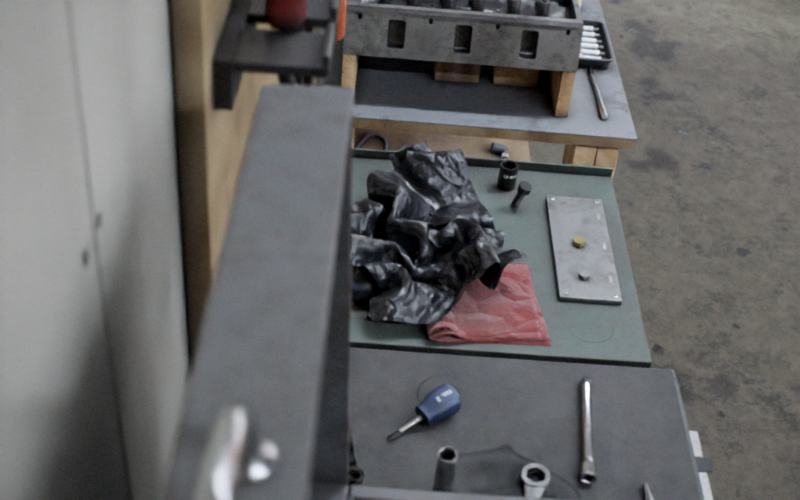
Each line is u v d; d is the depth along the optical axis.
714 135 3.557
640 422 1.228
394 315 1.297
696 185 3.317
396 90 1.874
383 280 1.329
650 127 3.565
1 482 0.372
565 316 1.363
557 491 1.142
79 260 0.458
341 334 0.666
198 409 0.383
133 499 0.605
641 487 1.153
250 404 0.386
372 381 1.251
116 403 0.551
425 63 1.957
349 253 0.627
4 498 0.376
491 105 1.857
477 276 1.301
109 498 0.544
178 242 0.695
